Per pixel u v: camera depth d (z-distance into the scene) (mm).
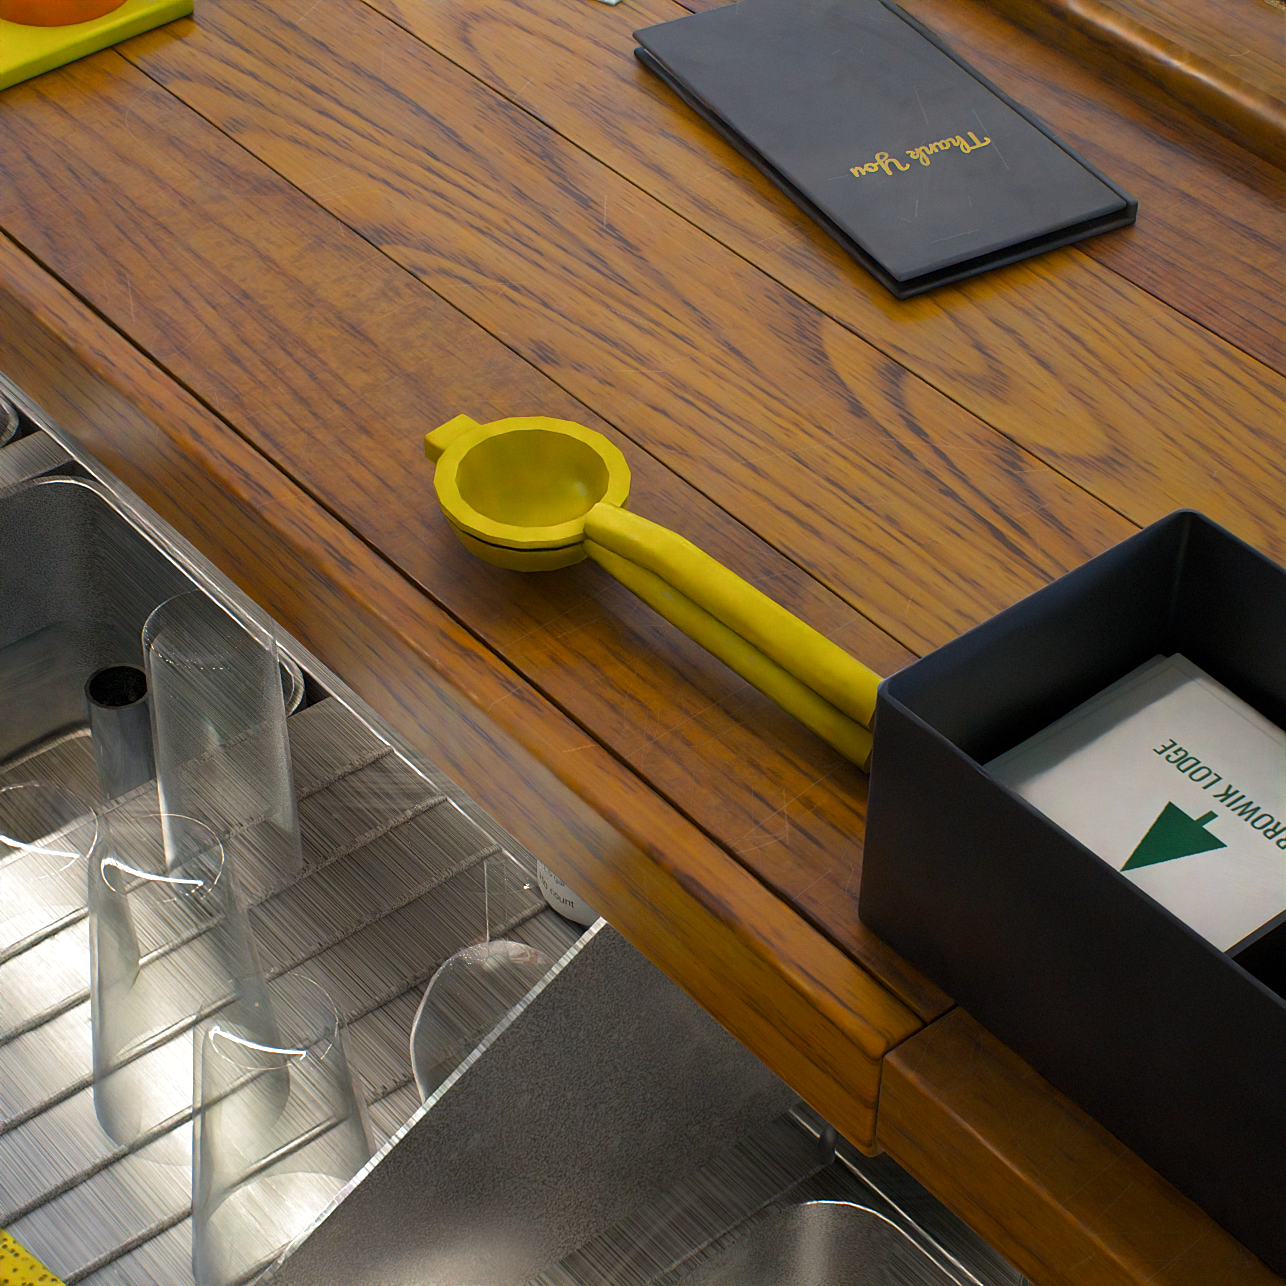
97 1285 1262
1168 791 963
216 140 1344
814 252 1282
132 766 1637
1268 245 1291
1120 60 1388
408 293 1256
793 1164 1315
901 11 1413
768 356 1226
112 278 1262
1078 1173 912
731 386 1210
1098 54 1398
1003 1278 1271
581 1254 1278
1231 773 969
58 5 1389
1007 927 918
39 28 1393
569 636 1095
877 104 1348
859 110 1344
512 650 1089
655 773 1042
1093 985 895
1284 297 1262
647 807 1029
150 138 1345
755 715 1064
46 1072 1349
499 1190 1211
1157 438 1188
